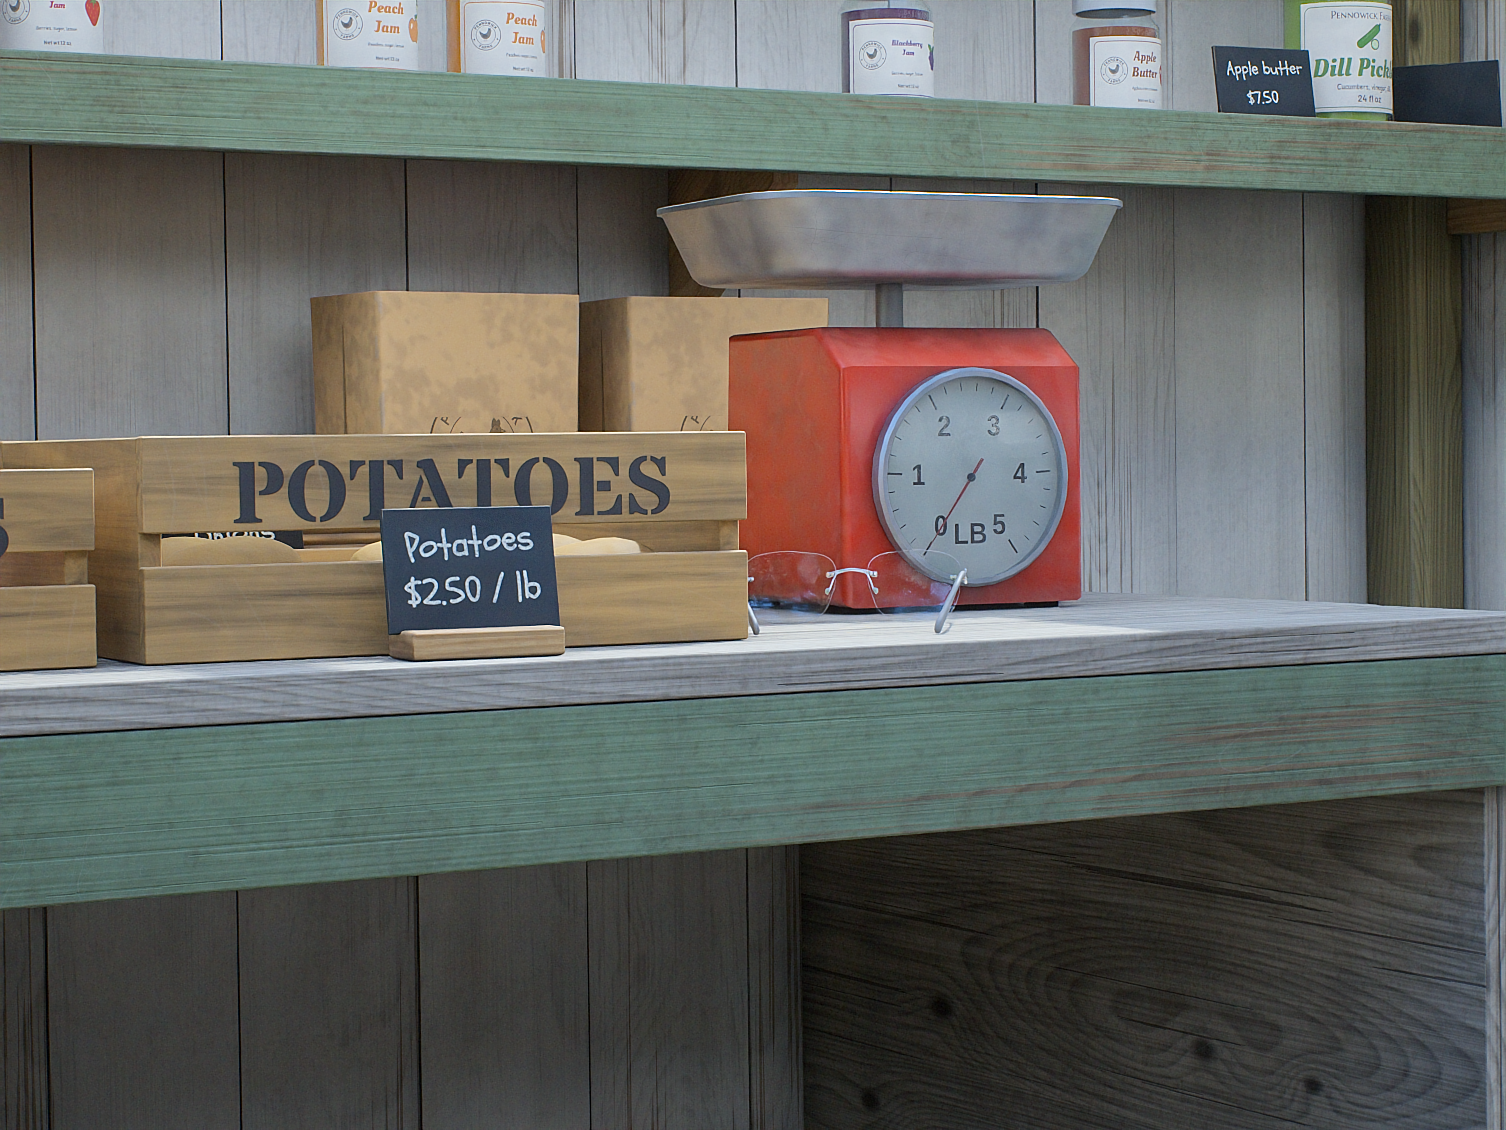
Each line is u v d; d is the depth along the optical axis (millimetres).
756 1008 2591
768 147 2300
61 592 1569
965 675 1721
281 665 1581
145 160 2322
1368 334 2887
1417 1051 1991
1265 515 2841
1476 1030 1947
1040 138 2417
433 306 2227
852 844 2538
